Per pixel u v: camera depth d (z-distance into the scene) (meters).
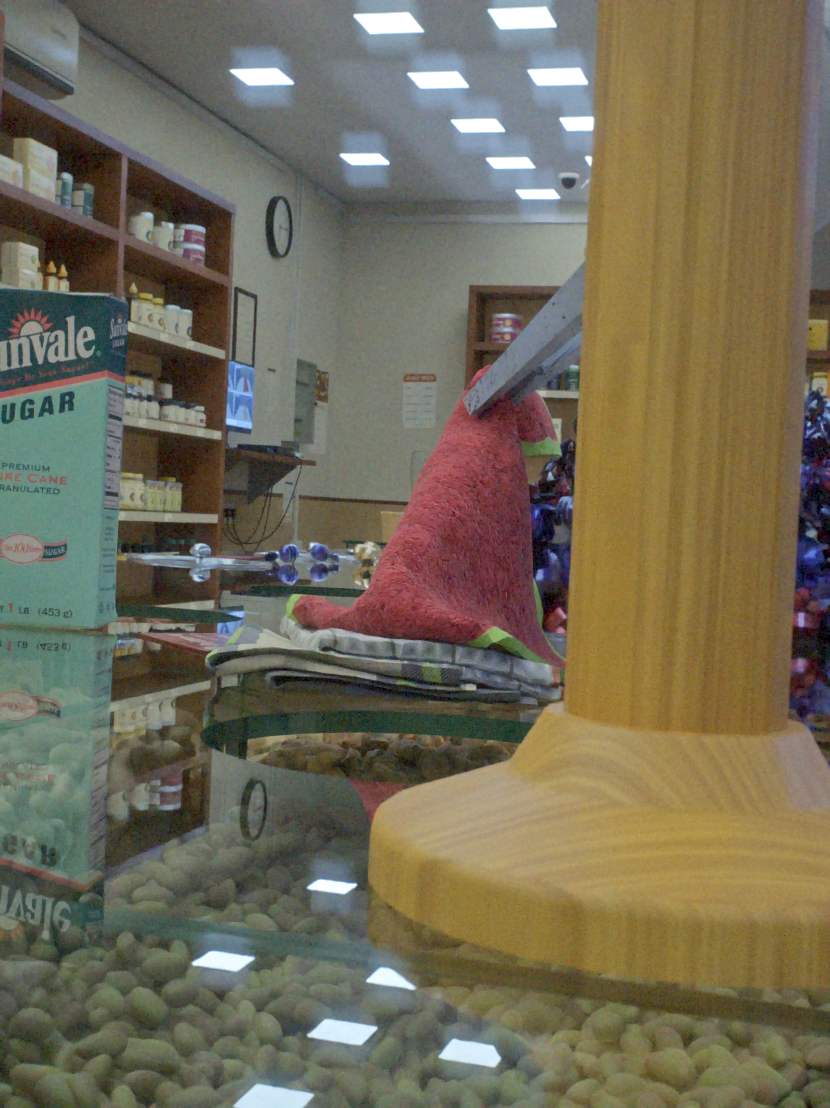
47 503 0.845
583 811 0.285
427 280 8.973
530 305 8.784
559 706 0.325
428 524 0.658
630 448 0.299
